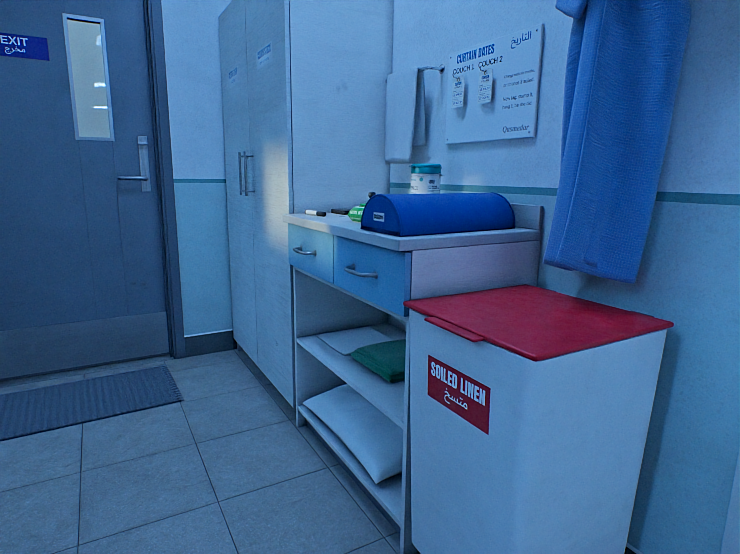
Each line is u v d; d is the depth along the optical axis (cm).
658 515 115.2
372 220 127.9
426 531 119.0
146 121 253.7
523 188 142.4
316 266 164.5
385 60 194.3
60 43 230.0
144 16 244.8
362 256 135.1
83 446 186.8
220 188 271.3
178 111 253.7
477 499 99.8
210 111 261.4
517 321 100.3
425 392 112.2
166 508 152.8
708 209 99.9
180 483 165.2
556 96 129.6
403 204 121.1
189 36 249.9
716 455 102.8
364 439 160.0
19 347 243.9
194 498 157.6
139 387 237.4
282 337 206.3
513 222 139.8
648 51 100.4
